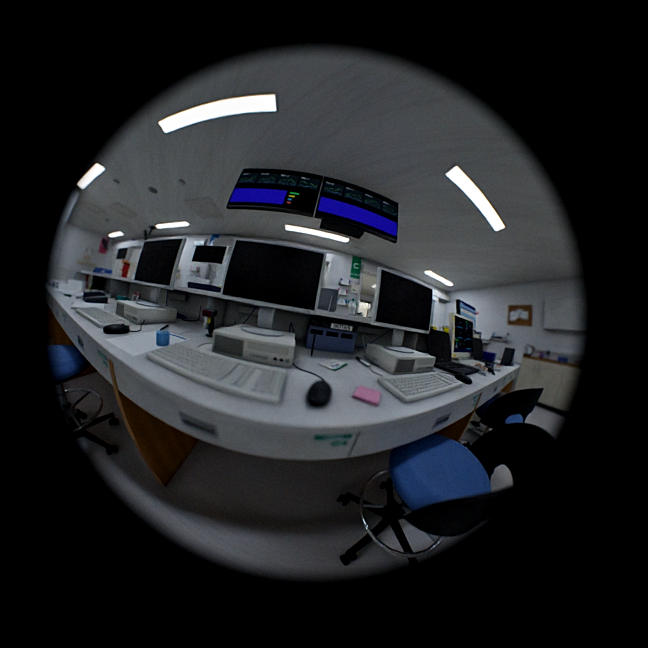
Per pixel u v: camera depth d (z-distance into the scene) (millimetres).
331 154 800
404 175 817
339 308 2961
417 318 709
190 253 2453
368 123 432
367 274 3062
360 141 611
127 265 638
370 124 436
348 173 997
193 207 1490
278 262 599
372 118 382
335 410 270
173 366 229
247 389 262
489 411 322
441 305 3447
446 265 2116
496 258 1129
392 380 416
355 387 398
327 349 828
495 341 1707
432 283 3269
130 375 155
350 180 1086
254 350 455
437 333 815
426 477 155
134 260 2443
